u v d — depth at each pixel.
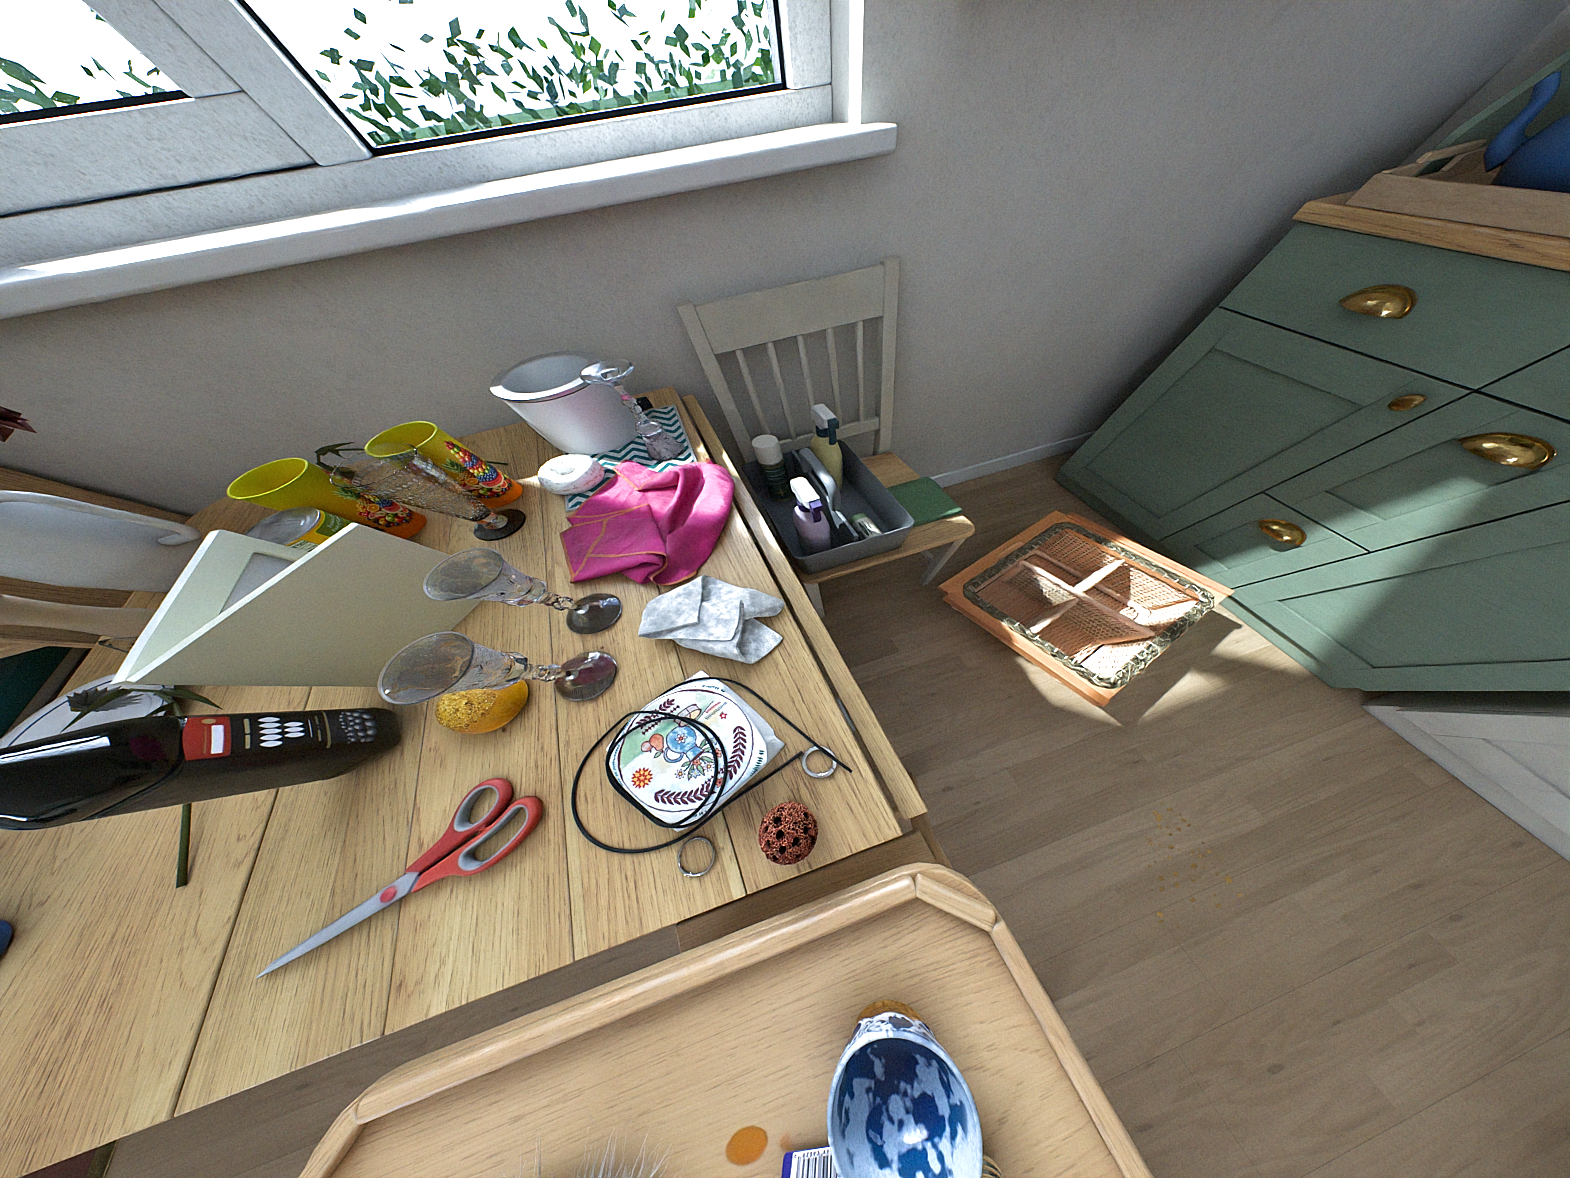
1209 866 0.738
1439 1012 0.615
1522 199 0.455
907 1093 0.193
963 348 0.789
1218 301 0.908
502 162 0.409
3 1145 0.213
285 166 0.375
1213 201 0.654
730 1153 0.191
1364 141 0.638
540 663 0.356
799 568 0.695
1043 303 0.745
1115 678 0.779
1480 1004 0.616
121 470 0.511
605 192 0.385
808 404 0.720
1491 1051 0.590
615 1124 0.200
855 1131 0.179
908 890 0.235
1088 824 0.791
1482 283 0.499
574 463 0.484
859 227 0.519
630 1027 0.219
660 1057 0.212
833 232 0.515
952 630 1.063
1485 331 0.513
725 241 0.486
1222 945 0.677
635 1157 0.193
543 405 0.442
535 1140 0.199
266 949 0.252
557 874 0.262
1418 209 0.513
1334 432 0.681
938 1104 0.187
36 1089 0.224
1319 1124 0.565
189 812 0.296
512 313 0.486
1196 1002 0.642
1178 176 0.594
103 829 0.305
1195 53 0.459
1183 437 0.907
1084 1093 0.187
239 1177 0.621
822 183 0.462
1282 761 0.825
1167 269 0.764
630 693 0.332
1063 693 0.943
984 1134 0.189
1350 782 0.795
